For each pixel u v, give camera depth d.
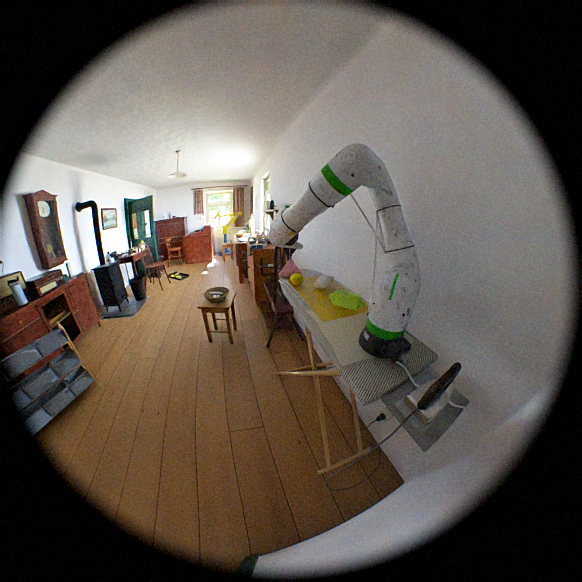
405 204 0.611
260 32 0.360
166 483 0.453
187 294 2.764
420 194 0.524
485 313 0.327
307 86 0.845
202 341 1.736
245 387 1.257
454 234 0.422
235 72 0.655
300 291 0.927
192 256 4.451
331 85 0.769
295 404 1.126
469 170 0.301
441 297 0.504
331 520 0.367
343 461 0.668
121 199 2.558
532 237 0.176
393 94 0.431
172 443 0.699
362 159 0.383
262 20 0.295
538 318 0.170
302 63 0.594
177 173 2.019
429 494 0.214
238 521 0.359
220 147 2.183
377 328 0.471
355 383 0.399
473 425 0.284
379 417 0.700
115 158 1.441
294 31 0.358
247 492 0.511
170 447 0.668
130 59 0.319
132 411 0.808
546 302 0.153
